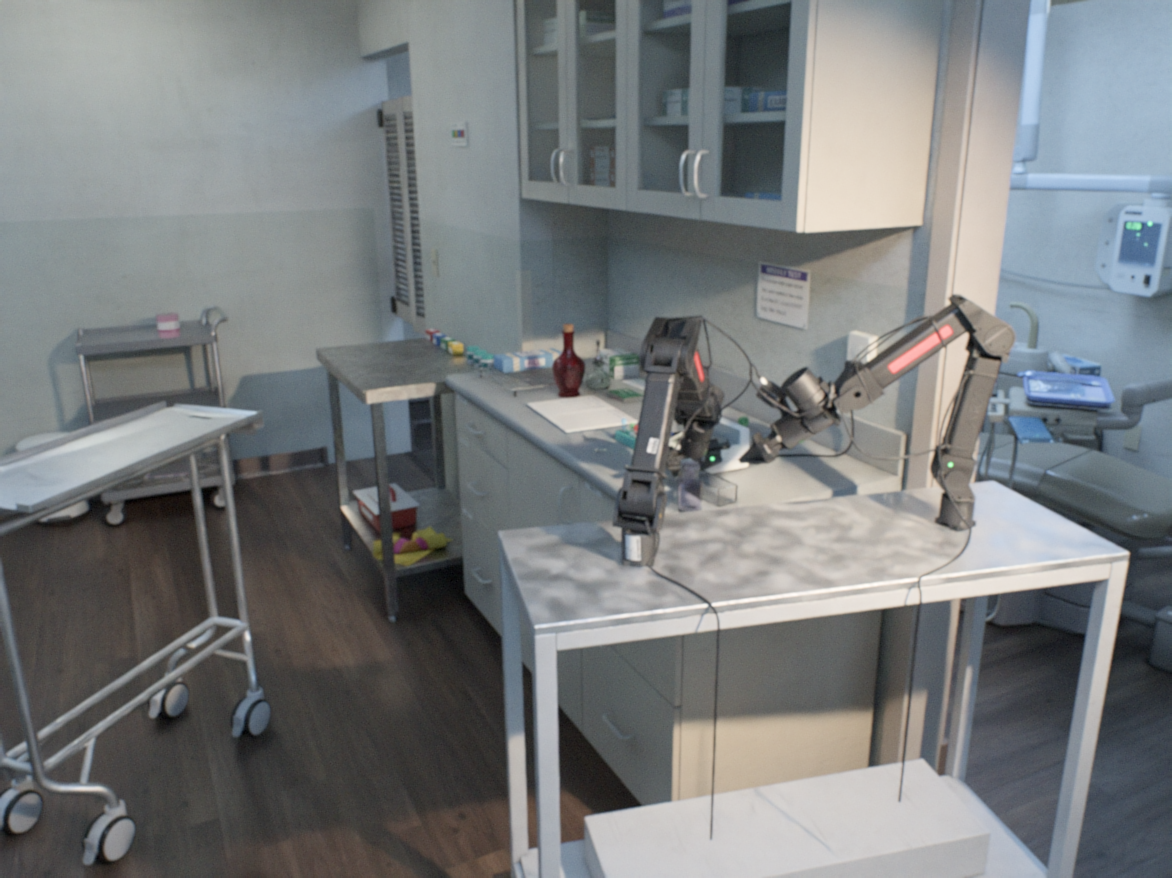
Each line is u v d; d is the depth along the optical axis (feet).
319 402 16.204
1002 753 8.634
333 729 9.070
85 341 13.663
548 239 10.448
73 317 14.197
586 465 7.379
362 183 15.570
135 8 13.524
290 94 14.730
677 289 9.590
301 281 15.544
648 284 10.096
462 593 11.777
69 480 7.066
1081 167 13.571
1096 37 13.101
